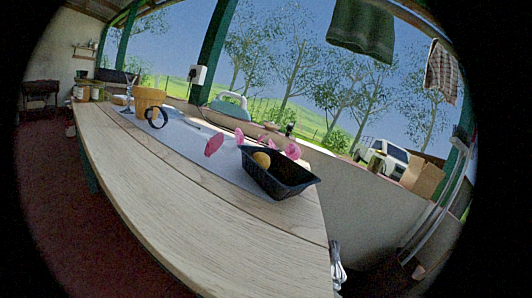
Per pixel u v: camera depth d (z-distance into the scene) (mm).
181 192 188
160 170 218
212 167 285
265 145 599
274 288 93
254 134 686
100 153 186
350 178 535
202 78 726
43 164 528
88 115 309
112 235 531
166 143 322
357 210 539
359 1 344
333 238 613
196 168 266
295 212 220
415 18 332
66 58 1126
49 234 246
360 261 555
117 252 464
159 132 376
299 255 136
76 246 333
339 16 417
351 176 532
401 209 430
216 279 92
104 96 563
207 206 180
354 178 527
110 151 205
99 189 757
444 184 302
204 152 326
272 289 92
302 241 159
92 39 1437
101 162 168
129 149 239
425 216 353
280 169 357
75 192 596
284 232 170
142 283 393
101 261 368
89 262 320
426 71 298
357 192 529
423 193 361
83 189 664
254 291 88
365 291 381
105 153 193
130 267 434
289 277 106
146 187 169
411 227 399
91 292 203
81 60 1450
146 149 265
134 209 128
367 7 335
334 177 566
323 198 604
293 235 171
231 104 736
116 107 489
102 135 242
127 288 332
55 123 1101
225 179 261
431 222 327
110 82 783
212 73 794
